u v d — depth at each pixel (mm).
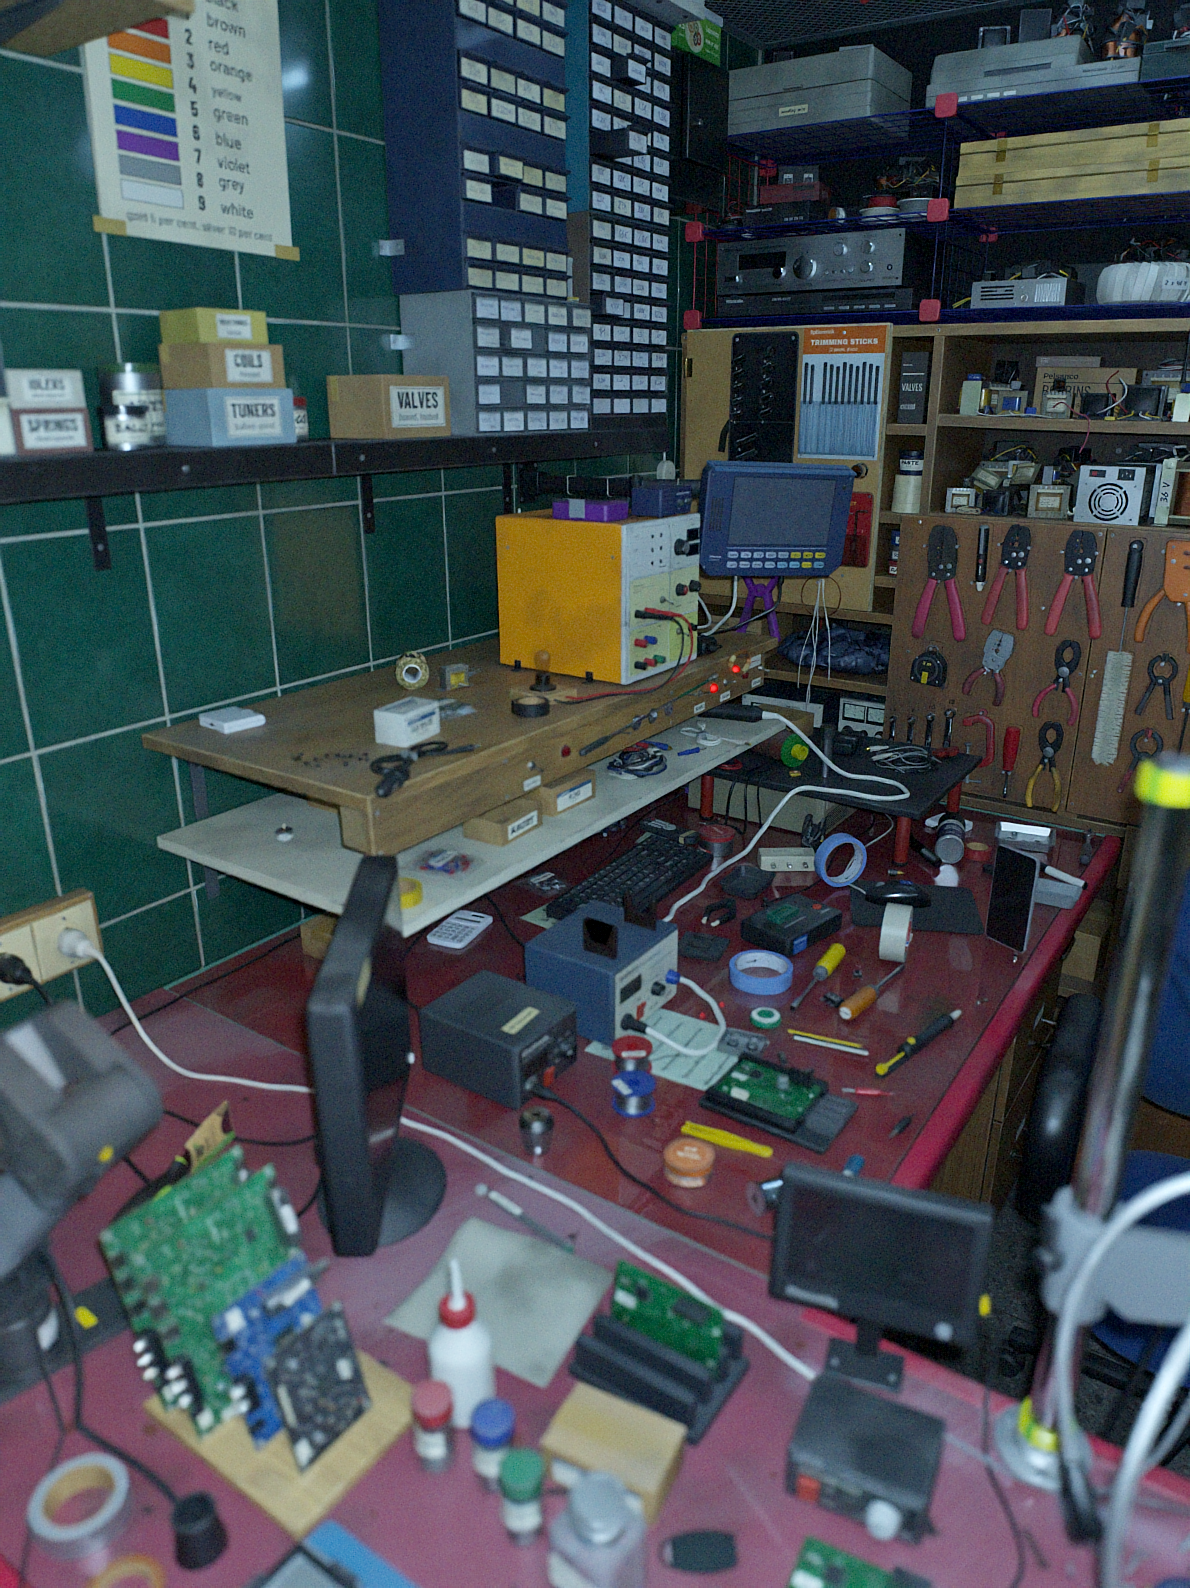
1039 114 2014
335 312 1629
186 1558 785
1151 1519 822
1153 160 1831
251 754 1403
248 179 1459
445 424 1677
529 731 1499
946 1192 2046
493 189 1703
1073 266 2107
